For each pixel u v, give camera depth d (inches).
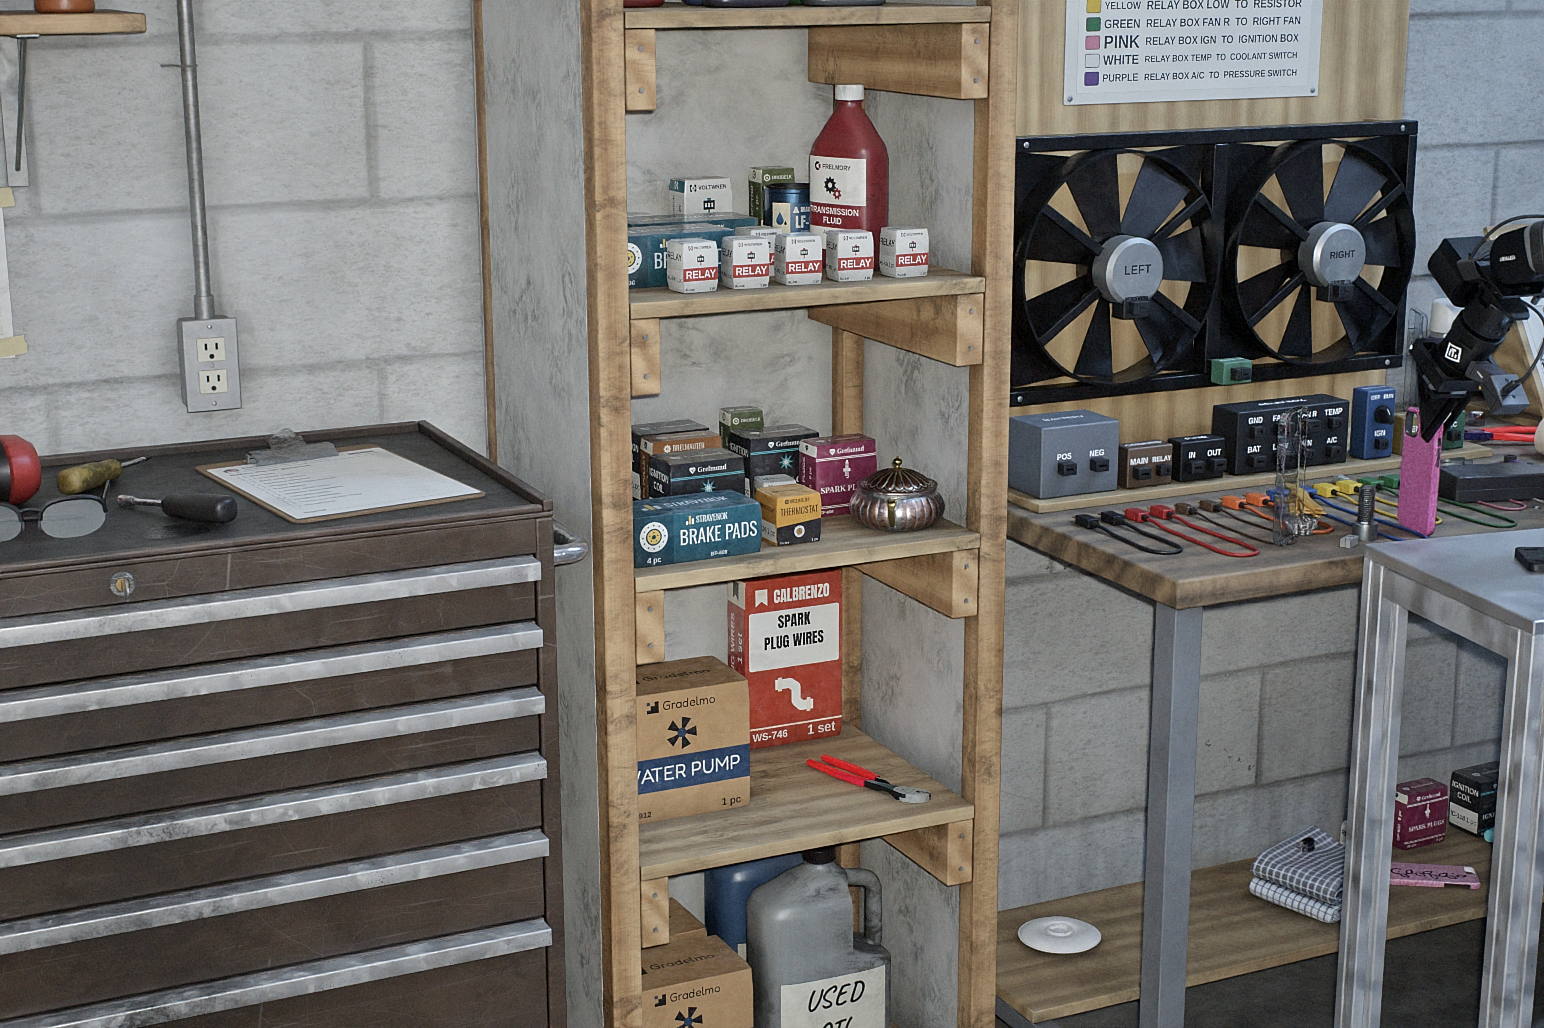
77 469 97.67
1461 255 103.83
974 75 103.91
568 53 98.18
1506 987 94.62
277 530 92.16
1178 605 101.59
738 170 117.47
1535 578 96.79
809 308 120.69
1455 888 134.95
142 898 91.70
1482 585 95.75
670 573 102.73
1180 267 121.59
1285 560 104.62
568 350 102.29
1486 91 138.65
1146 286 118.26
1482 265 102.66
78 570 87.59
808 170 119.23
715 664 113.84
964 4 107.89
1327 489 116.46
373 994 97.05
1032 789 135.30
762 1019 117.87
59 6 94.99
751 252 102.69
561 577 106.57
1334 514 113.11
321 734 92.30
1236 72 123.71
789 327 120.80
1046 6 117.70
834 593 120.91
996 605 110.91
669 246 102.25
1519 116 140.23
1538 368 133.08
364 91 108.53
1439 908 132.14
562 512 105.44
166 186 105.43
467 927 98.31
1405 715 147.21
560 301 102.55
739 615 119.50
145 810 90.85
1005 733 133.52
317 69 107.29
